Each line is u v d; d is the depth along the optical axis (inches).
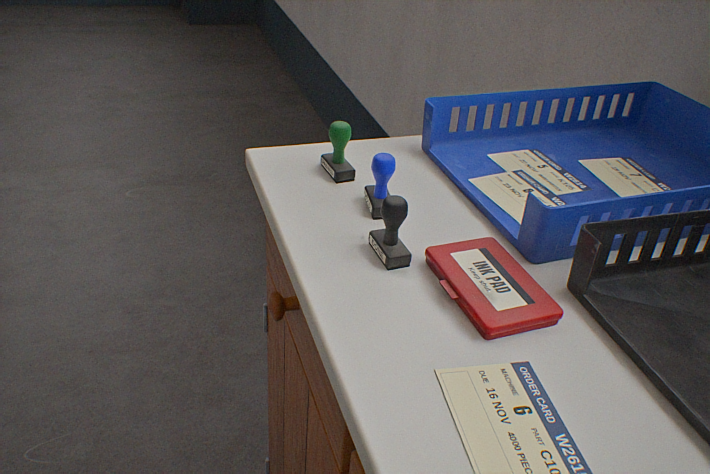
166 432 50.51
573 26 42.13
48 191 79.55
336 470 22.16
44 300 62.53
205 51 129.56
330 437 22.43
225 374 56.09
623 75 38.37
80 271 66.72
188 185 83.49
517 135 31.18
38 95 104.14
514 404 16.73
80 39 129.35
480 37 53.49
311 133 100.20
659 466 15.51
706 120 29.93
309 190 25.55
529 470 15.04
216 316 62.39
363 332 18.68
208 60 125.14
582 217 25.07
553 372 17.90
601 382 17.72
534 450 15.54
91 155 88.36
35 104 101.10
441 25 59.94
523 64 48.03
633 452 15.79
